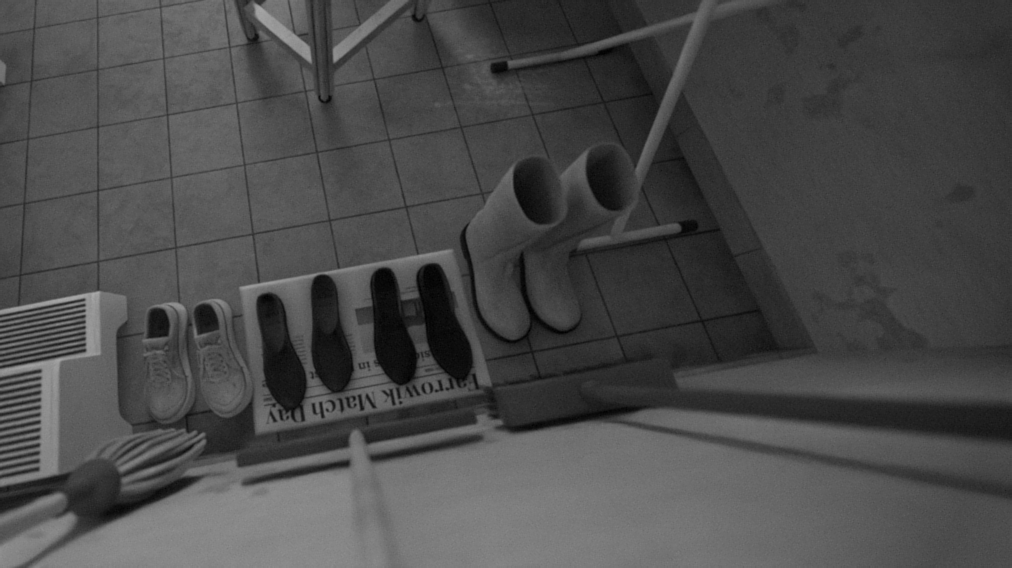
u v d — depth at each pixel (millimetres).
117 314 1013
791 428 442
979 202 652
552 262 946
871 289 801
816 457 356
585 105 1196
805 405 341
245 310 1055
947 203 686
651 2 1164
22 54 1334
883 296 785
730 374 835
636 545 270
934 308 722
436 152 1169
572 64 1240
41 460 721
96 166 1199
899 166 734
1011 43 598
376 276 1041
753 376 770
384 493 474
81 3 1390
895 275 764
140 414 990
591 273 1049
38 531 589
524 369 986
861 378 605
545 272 973
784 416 359
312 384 995
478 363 994
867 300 810
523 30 1284
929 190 703
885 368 640
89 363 863
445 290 1023
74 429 777
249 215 1134
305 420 972
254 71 1278
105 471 578
